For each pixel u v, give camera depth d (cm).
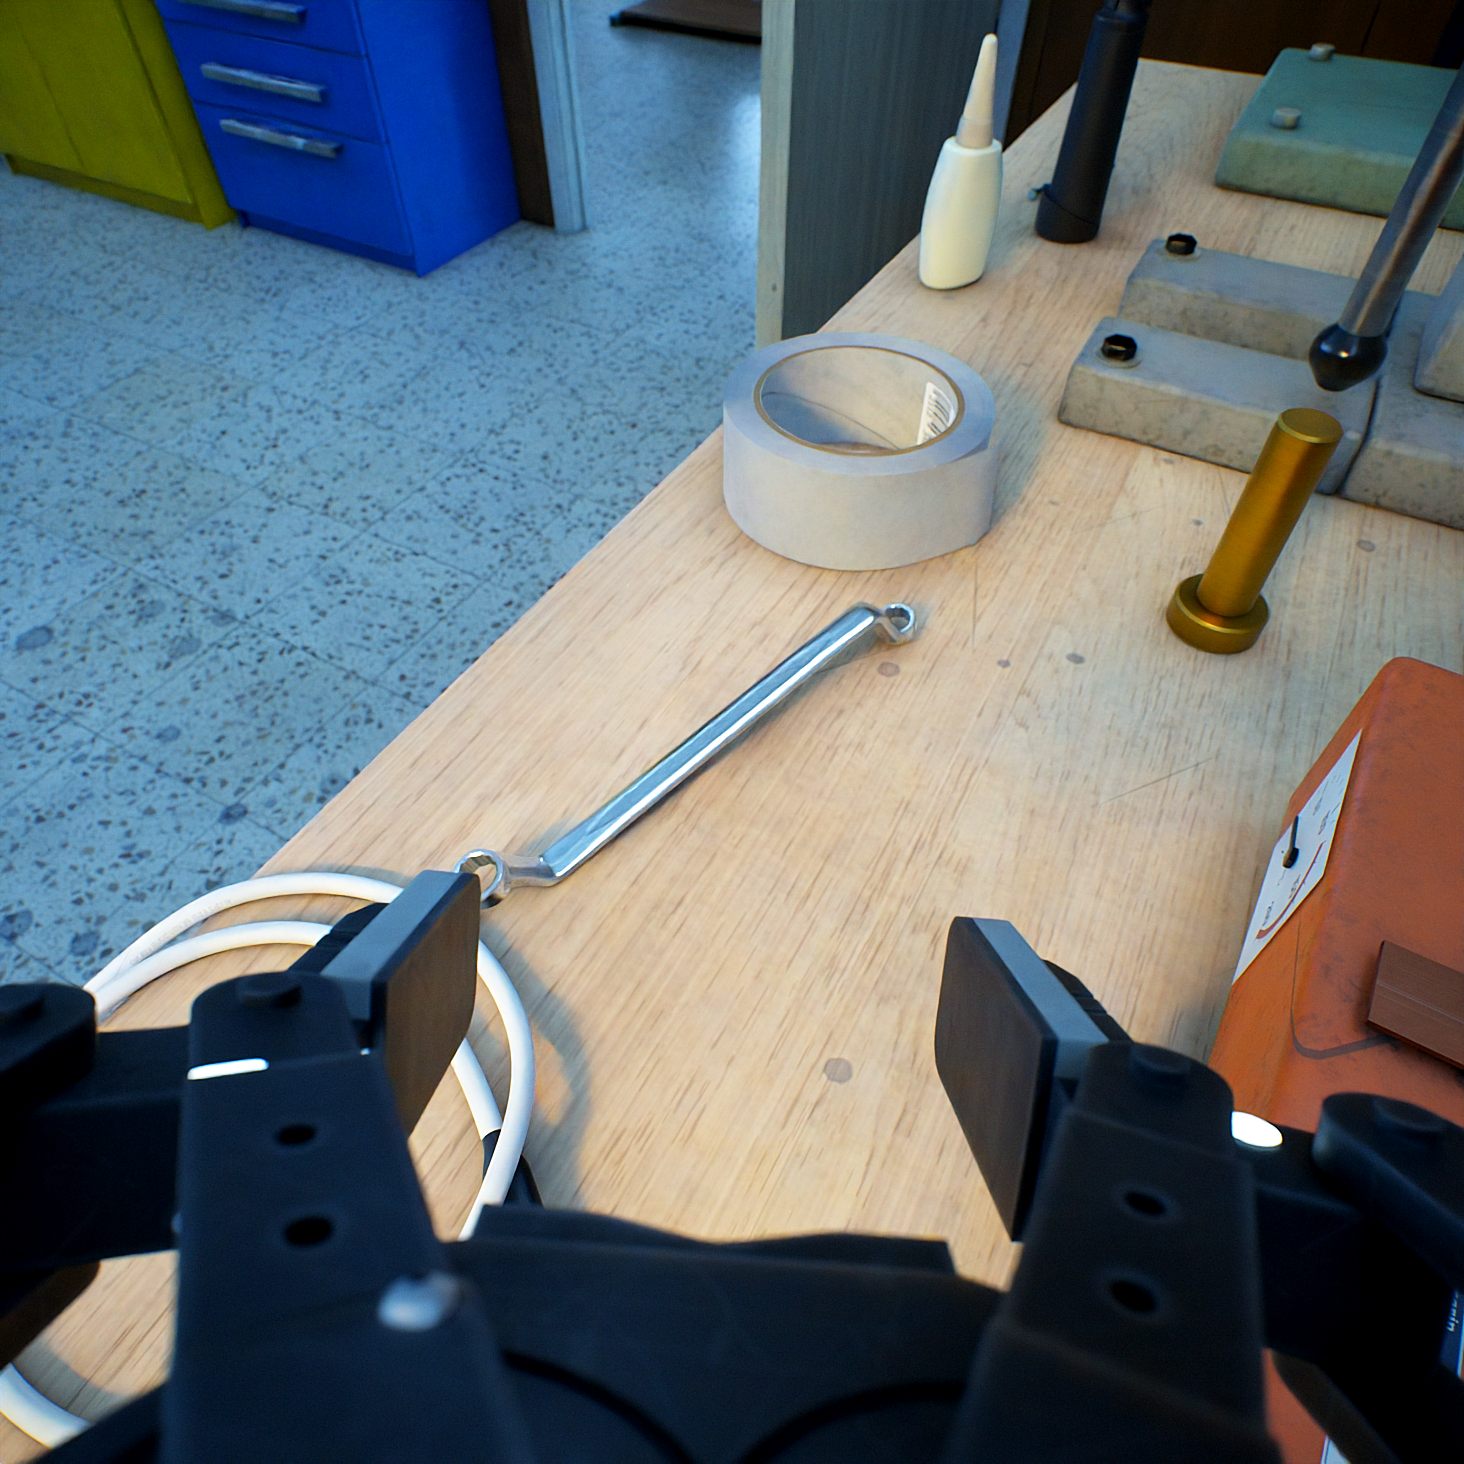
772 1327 5.4
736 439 38.1
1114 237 60.5
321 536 186.9
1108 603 37.9
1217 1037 24.5
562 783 32.0
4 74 276.9
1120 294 55.3
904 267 57.6
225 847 139.5
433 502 194.2
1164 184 66.2
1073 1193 5.9
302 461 203.7
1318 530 41.0
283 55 231.9
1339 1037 18.4
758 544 40.3
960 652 36.1
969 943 12.1
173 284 258.1
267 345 236.3
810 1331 5.4
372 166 240.7
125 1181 7.8
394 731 154.1
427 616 171.9
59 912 132.4
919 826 30.9
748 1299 5.6
